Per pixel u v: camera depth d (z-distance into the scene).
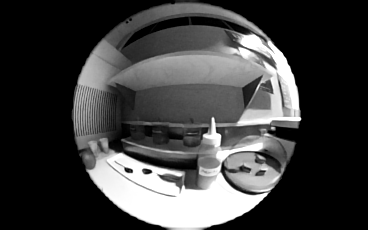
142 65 0.184
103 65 0.155
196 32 0.383
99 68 0.136
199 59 0.181
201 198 0.088
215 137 0.127
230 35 0.320
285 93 0.236
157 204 0.062
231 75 0.245
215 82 0.337
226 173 0.152
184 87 0.382
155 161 0.226
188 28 0.394
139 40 0.464
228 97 0.355
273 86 0.295
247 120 0.338
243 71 0.192
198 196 0.095
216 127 0.341
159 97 0.396
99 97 0.193
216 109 0.362
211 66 0.211
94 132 0.159
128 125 0.399
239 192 0.072
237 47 0.324
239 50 0.320
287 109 0.249
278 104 0.287
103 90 0.214
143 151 0.232
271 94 0.303
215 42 0.364
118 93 0.341
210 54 0.157
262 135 0.139
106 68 0.187
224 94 0.358
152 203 0.062
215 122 0.361
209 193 0.100
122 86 0.289
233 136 0.328
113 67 0.238
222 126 0.328
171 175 0.174
